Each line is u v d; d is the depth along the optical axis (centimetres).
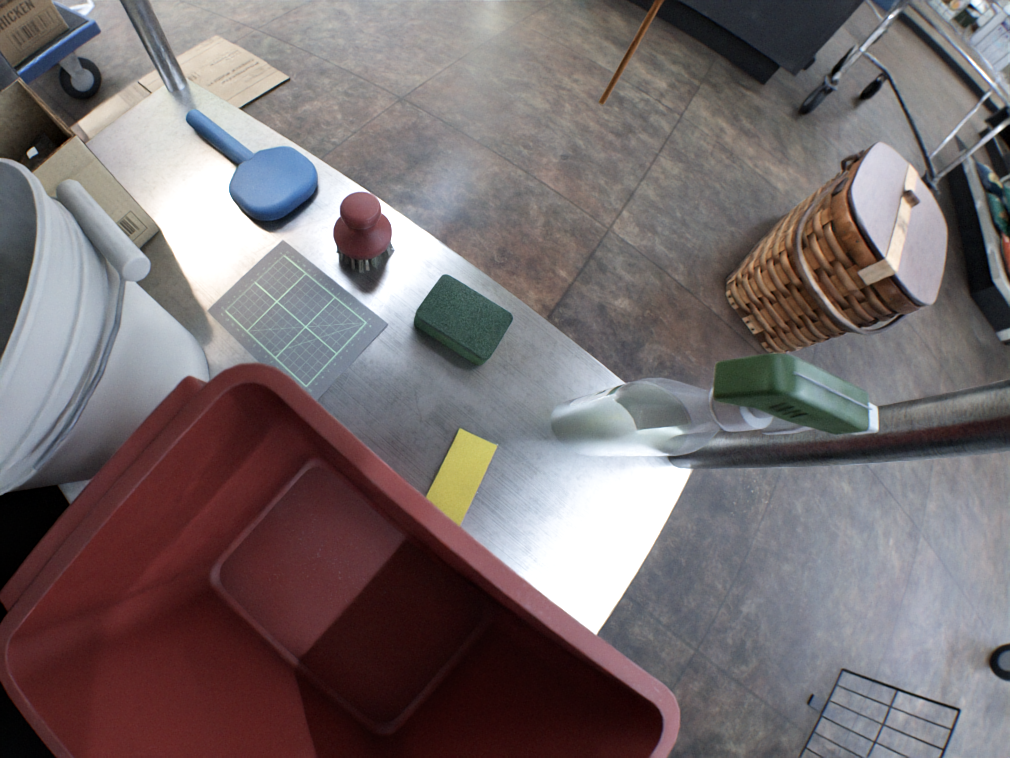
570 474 35.7
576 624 14.7
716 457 29.4
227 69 85.8
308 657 29.6
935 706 34.0
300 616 30.9
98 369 18.3
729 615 48.1
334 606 31.2
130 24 98.6
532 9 100.2
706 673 45.1
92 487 16.3
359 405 37.8
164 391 28.3
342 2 98.7
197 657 23.3
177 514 21.2
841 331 48.3
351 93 83.1
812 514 52.9
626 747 13.6
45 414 16.1
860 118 99.0
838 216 42.0
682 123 84.5
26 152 37.5
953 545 47.3
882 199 40.3
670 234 71.8
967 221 80.3
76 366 17.9
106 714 15.0
